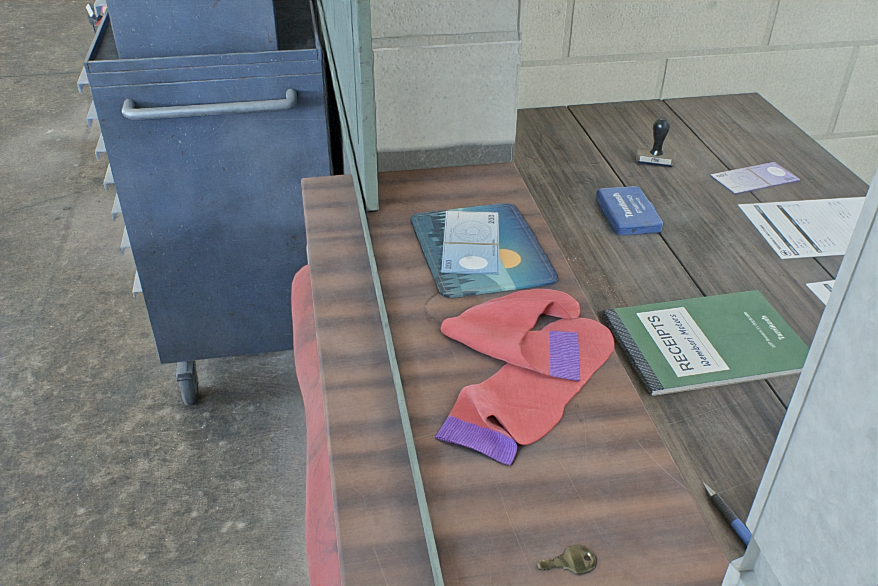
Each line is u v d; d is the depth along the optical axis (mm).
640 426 760
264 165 1841
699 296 1089
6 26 4538
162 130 1751
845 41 1613
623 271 1133
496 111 1123
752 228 1224
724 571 638
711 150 1427
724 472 849
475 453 732
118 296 2594
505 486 702
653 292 1095
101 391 2253
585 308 900
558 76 1545
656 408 922
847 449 161
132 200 1834
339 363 825
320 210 1059
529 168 1367
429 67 1068
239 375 2309
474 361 829
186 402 2164
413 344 850
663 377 950
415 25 1033
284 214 1924
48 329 2462
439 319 883
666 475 713
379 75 1063
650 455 732
